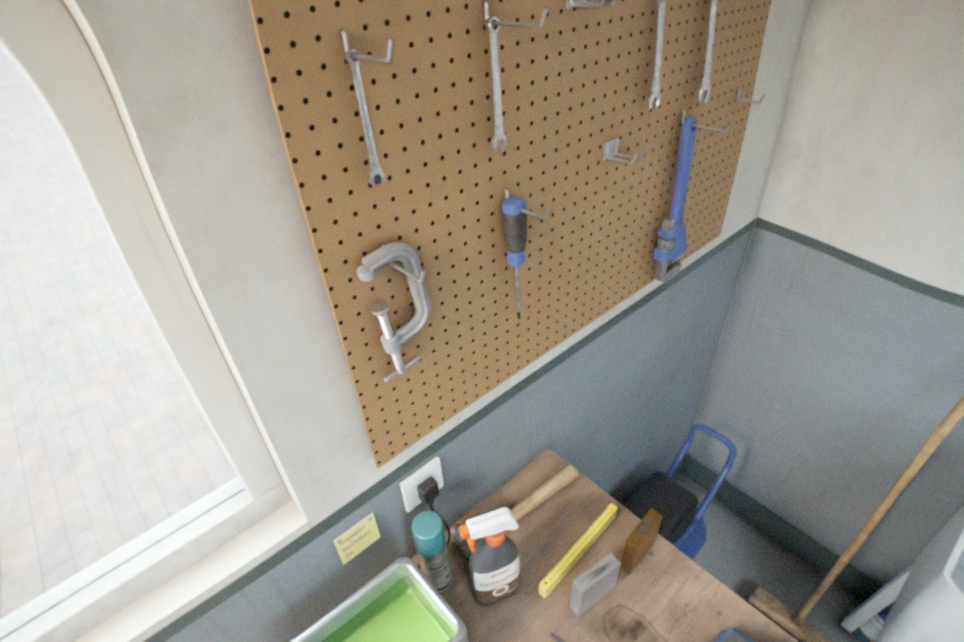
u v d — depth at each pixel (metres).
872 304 1.349
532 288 0.892
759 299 1.610
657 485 1.636
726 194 1.230
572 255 0.926
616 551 1.070
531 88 0.686
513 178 0.740
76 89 0.436
